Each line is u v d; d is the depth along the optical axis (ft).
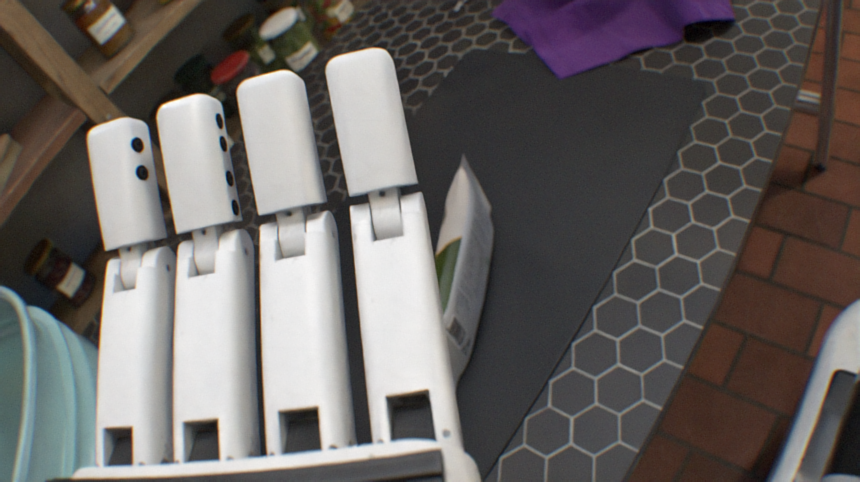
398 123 0.369
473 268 1.507
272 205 0.374
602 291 1.483
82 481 0.269
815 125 3.976
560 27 2.138
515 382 1.428
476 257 1.532
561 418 1.332
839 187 3.598
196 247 0.388
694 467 3.069
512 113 2.024
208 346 0.348
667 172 1.606
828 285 3.270
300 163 0.373
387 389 0.319
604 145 1.755
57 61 2.329
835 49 2.868
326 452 0.278
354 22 3.043
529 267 1.614
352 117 0.366
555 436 1.312
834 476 1.505
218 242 0.387
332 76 0.367
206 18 3.973
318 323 0.343
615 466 1.206
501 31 2.386
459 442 0.309
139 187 0.386
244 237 0.399
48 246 3.150
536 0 2.311
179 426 0.327
